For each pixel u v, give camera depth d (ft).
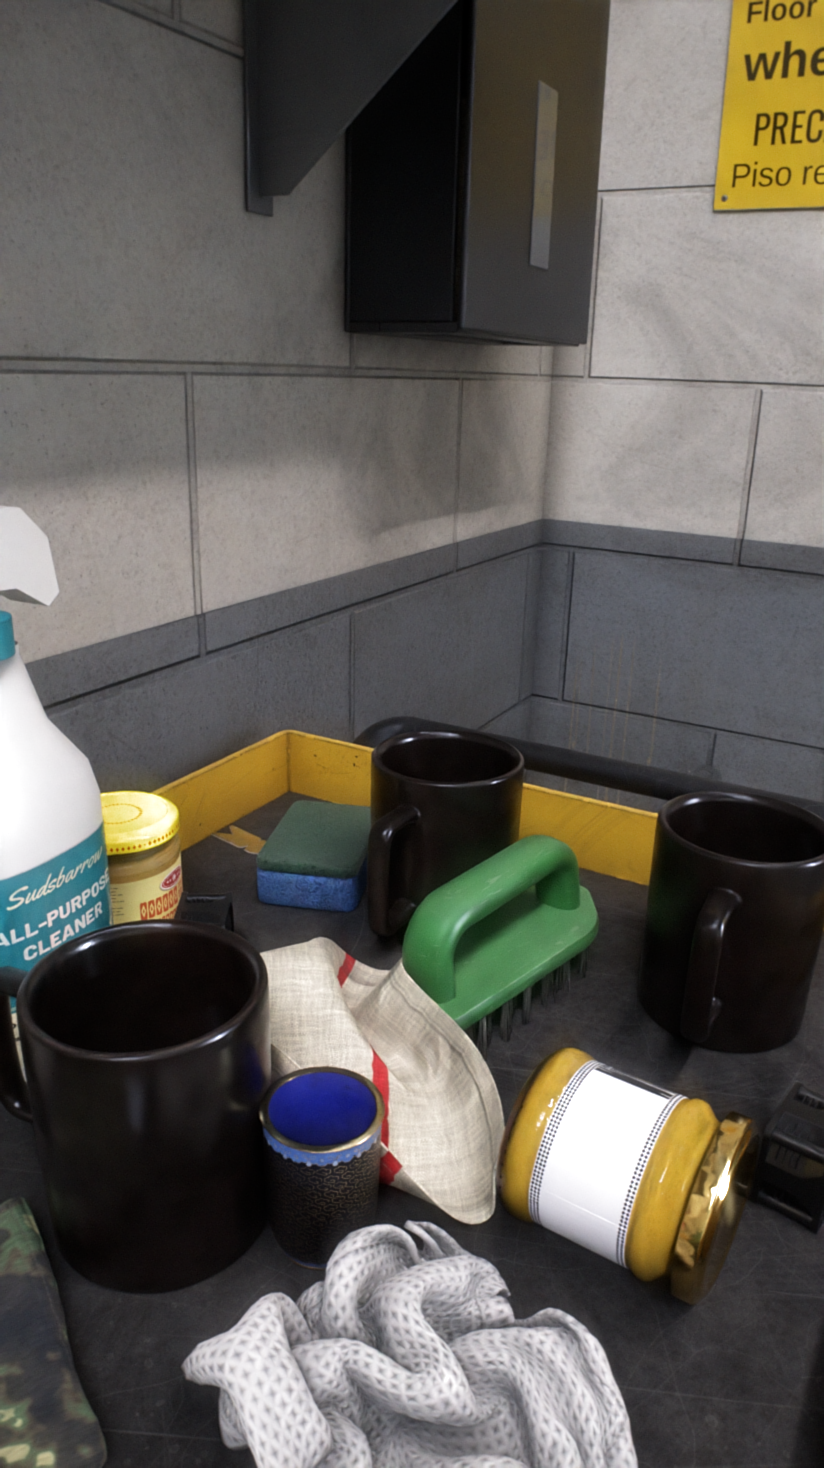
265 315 2.341
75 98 1.759
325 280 2.516
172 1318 1.131
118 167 1.876
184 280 2.089
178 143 1.996
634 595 4.000
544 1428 0.956
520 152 2.532
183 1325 1.123
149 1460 0.973
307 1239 1.164
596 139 2.945
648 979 1.695
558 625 4.202
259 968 1.202
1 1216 1.216
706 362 3.611
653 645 4.020
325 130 2.097
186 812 2.256
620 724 4.191
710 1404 1.045
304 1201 1.142
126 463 2.050
